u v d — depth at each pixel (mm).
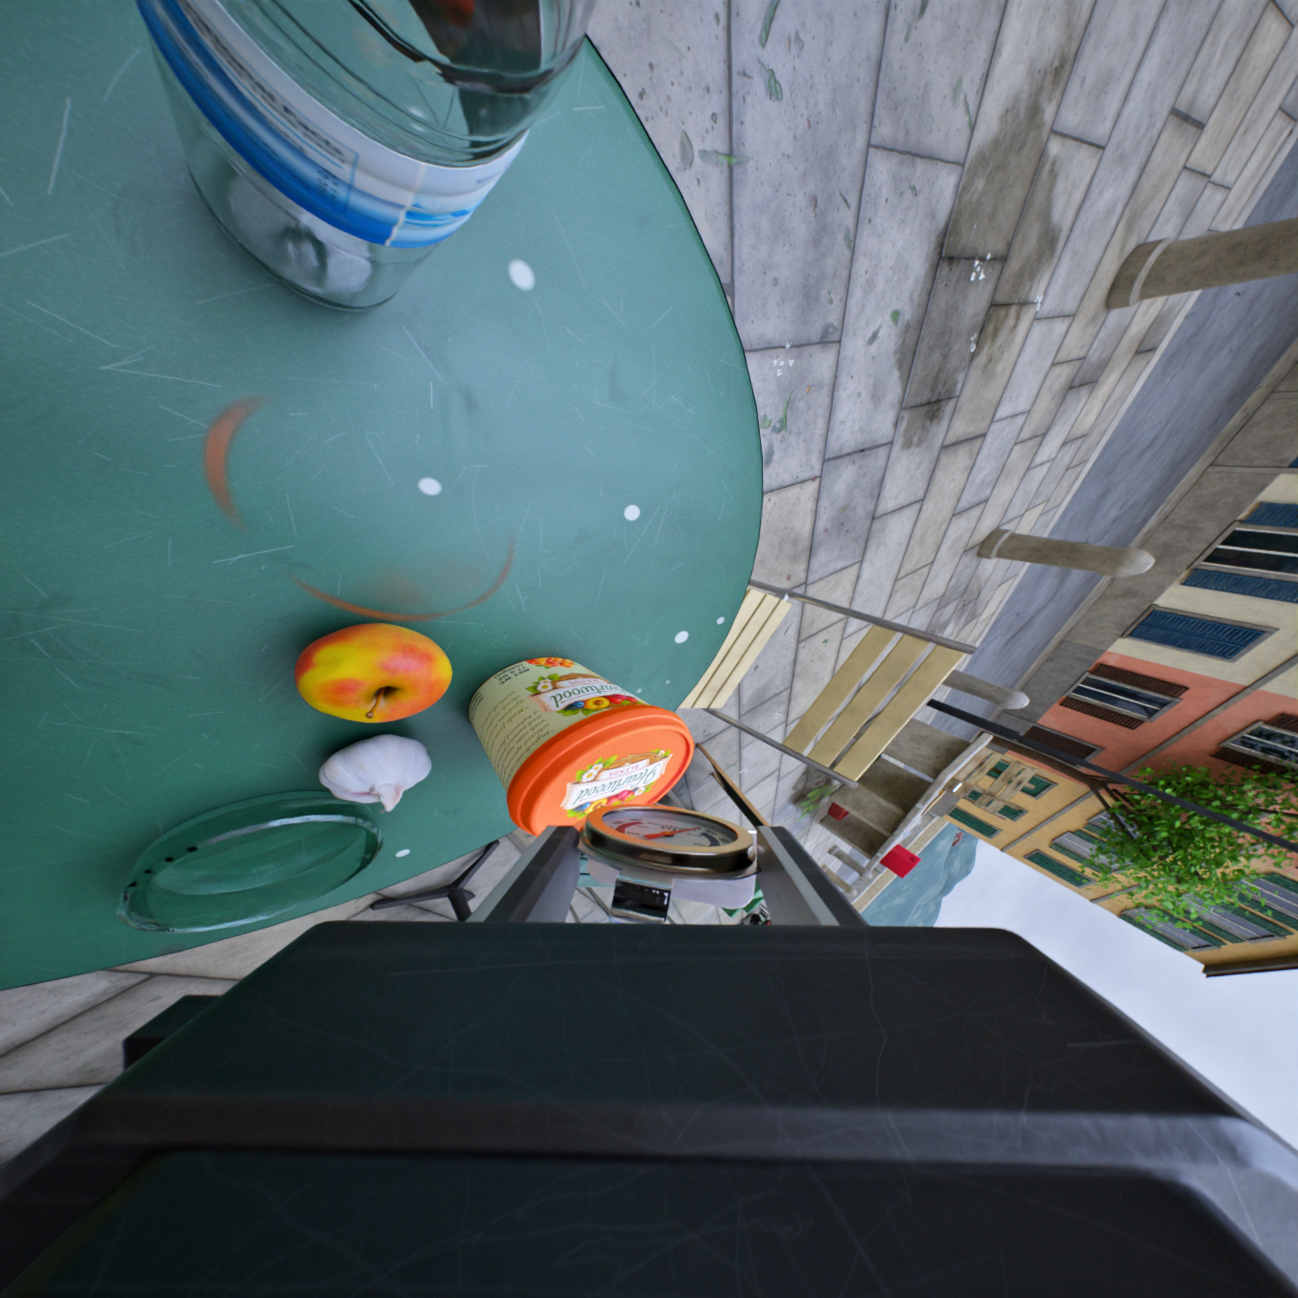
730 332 229
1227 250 1592
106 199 110
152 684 173
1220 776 10569
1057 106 1106
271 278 132
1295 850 3231
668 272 195
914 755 3426
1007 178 1148
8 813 170
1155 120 1364
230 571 166
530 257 164
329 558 183
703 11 630
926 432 1639
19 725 157
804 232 910
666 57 635
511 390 186
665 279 196
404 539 195
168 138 110
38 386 120
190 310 127
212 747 199
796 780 3554
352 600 197
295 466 160
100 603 151
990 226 1213
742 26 664
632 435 231
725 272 863
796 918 80
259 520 163
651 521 272
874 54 792
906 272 1133
